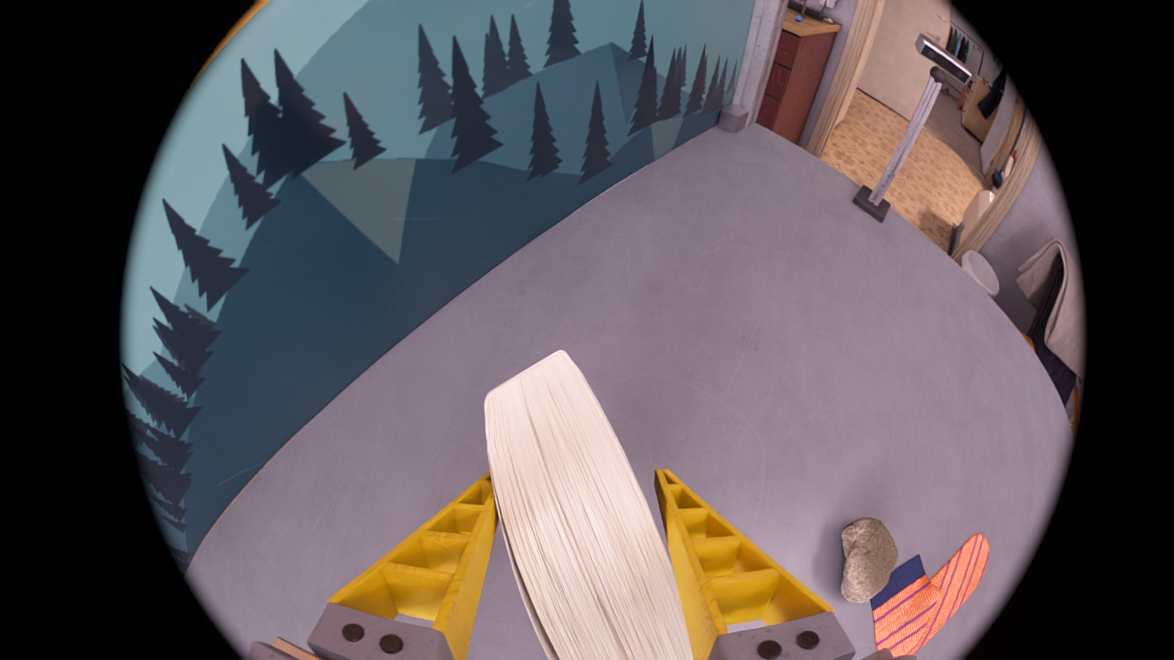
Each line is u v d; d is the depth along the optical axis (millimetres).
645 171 549
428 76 238
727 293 444
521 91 313
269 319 253
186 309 176
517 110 326
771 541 312
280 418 313
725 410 375
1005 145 1879
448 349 399
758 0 436
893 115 2589
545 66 310
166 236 134
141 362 141
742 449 355
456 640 60
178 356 182
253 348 251
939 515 309
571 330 414
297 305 271
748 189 541
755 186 546
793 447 356
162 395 173
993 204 1166
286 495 308
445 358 394
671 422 368
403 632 52
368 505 315
